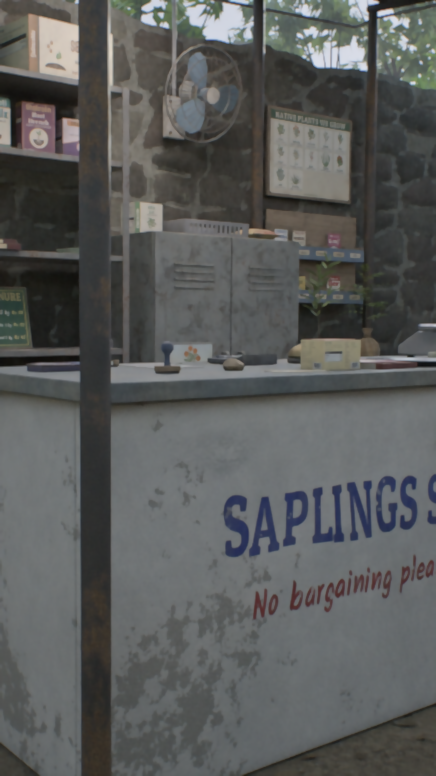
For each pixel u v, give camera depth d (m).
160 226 3.904
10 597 2.097
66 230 3.898
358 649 2.219
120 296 3.866
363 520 2.202
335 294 4.696
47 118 3.514
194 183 4.276
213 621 1.947
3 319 3.525
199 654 1.930
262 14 4.314
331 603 2.154
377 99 4.962
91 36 1.559
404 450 2.275
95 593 1.627
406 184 5.143
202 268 3.798
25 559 2.030
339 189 4.781
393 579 2.280
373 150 4.808
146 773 1.867
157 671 1.868
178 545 1.881
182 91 4.015
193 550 1.904
